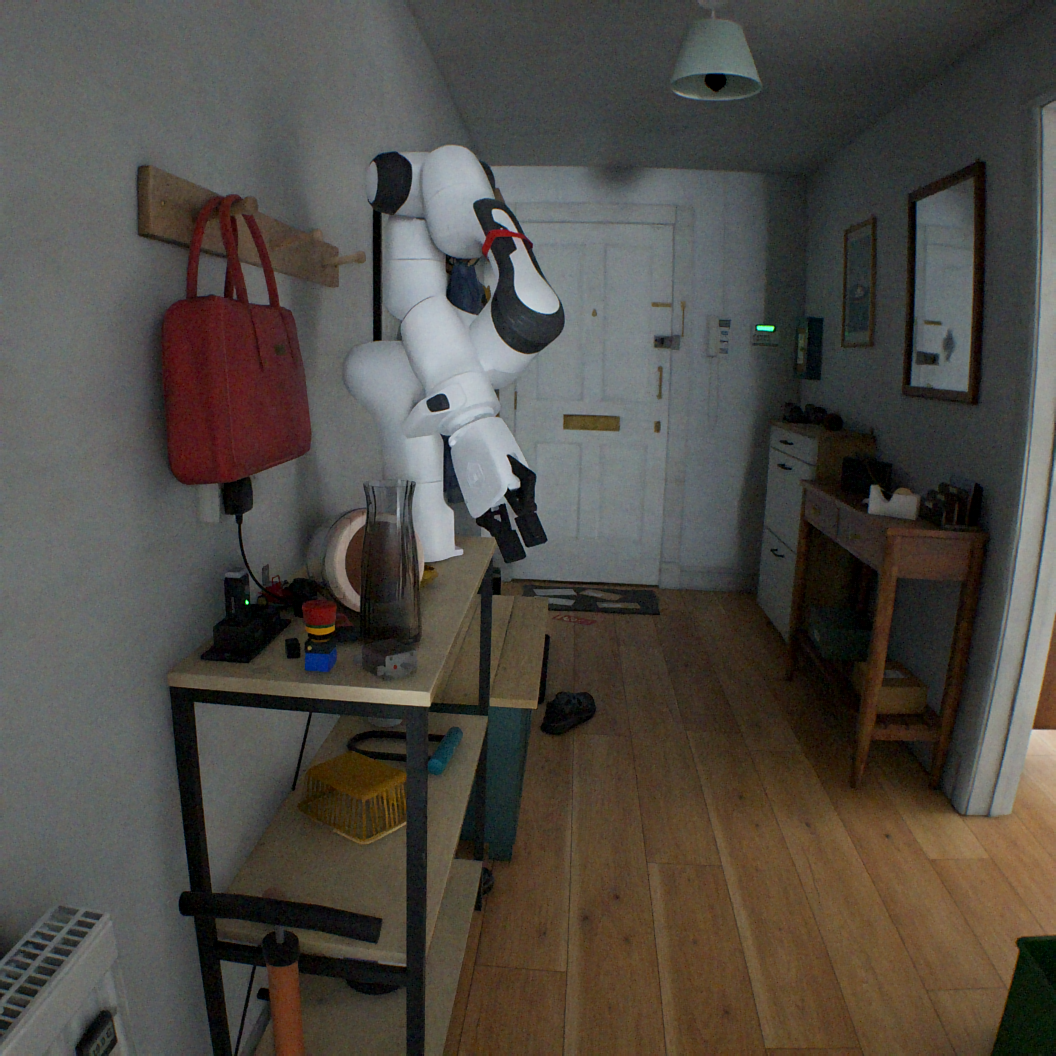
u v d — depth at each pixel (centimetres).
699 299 444.0
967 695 234.9
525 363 115.2
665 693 330.6
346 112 172.5
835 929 182.7
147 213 90.9
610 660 368.3
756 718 304.8
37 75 69.2
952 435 252.1
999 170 205.8
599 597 462.5
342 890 122.7
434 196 123.1
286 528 151.1
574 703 302.4
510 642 247.9
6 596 73.2
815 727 295.0
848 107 290.4
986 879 194.6
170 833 108.5
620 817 239.5
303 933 112.6
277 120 132.4
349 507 194.4
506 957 180.9
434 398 108.1
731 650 379.1
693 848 221.8
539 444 480.3
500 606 283.9
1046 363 194.1
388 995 149.9
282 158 136.4
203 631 117.5
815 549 335.9
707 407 457.2
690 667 358.6
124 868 96.1
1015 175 196.8
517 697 207.5
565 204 442.5
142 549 98.9
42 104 70.8
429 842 135.8
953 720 237.5
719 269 438.0
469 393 109.3
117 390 90.8
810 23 215.8
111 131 83.5
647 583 486.9
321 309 164.6
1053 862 197.6
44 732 79.8
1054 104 173.5
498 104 329.4
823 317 399.3
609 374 463.4
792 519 358.3
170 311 91.4
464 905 177.5
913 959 168.5
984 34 199.4
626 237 443.2
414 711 97.3
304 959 109.8
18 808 75.4
